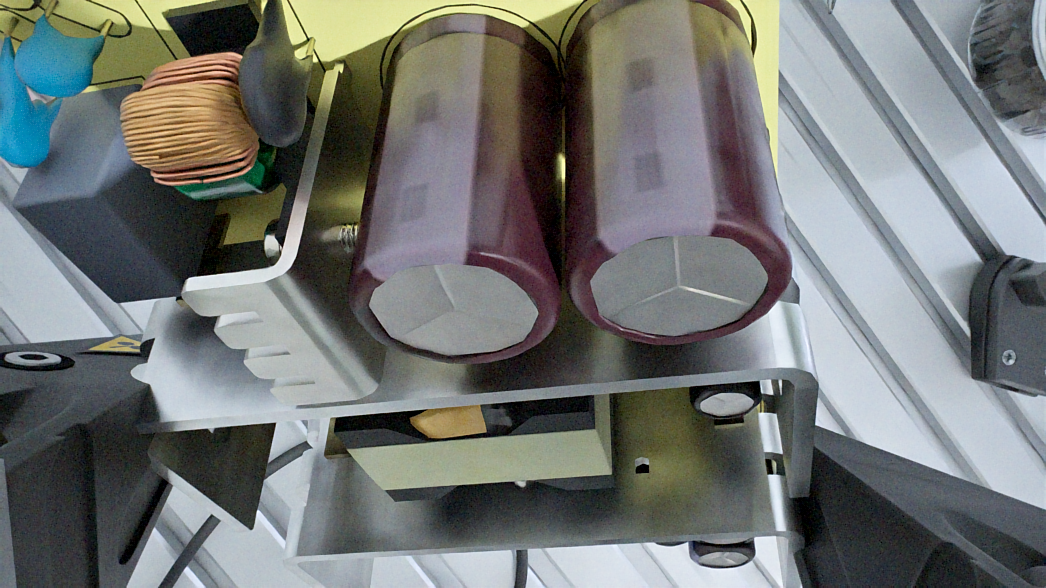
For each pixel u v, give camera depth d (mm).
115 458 89
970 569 85
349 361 83
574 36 84
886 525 100
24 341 322
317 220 78
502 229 69
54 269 312
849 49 360
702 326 75
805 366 82
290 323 77
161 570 319
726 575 350
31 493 71
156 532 319
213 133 73
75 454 81
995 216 364
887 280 358
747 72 77
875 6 355
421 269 69
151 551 318
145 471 100
